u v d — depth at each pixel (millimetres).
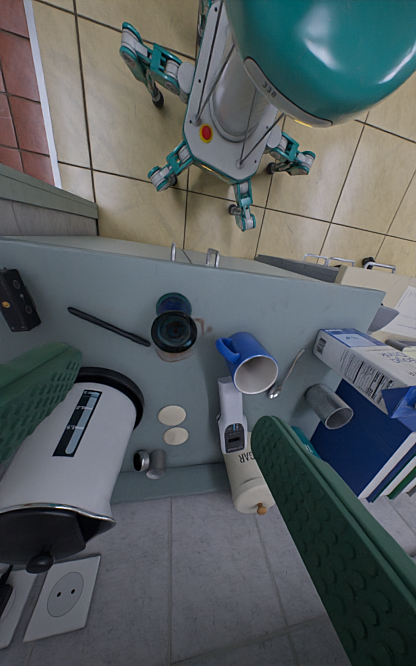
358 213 1198
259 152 758
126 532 436
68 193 691
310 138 990
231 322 385
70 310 313
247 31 289
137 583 376
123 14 724
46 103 786
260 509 424
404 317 671
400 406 283
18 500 210
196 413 480
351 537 50
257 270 587
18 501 210
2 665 290
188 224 1063
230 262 706
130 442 484
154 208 1004
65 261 290
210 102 654
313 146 1007
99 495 254
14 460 254
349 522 52
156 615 347
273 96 346
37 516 205
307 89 314
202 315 367
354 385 350
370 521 55
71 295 312
